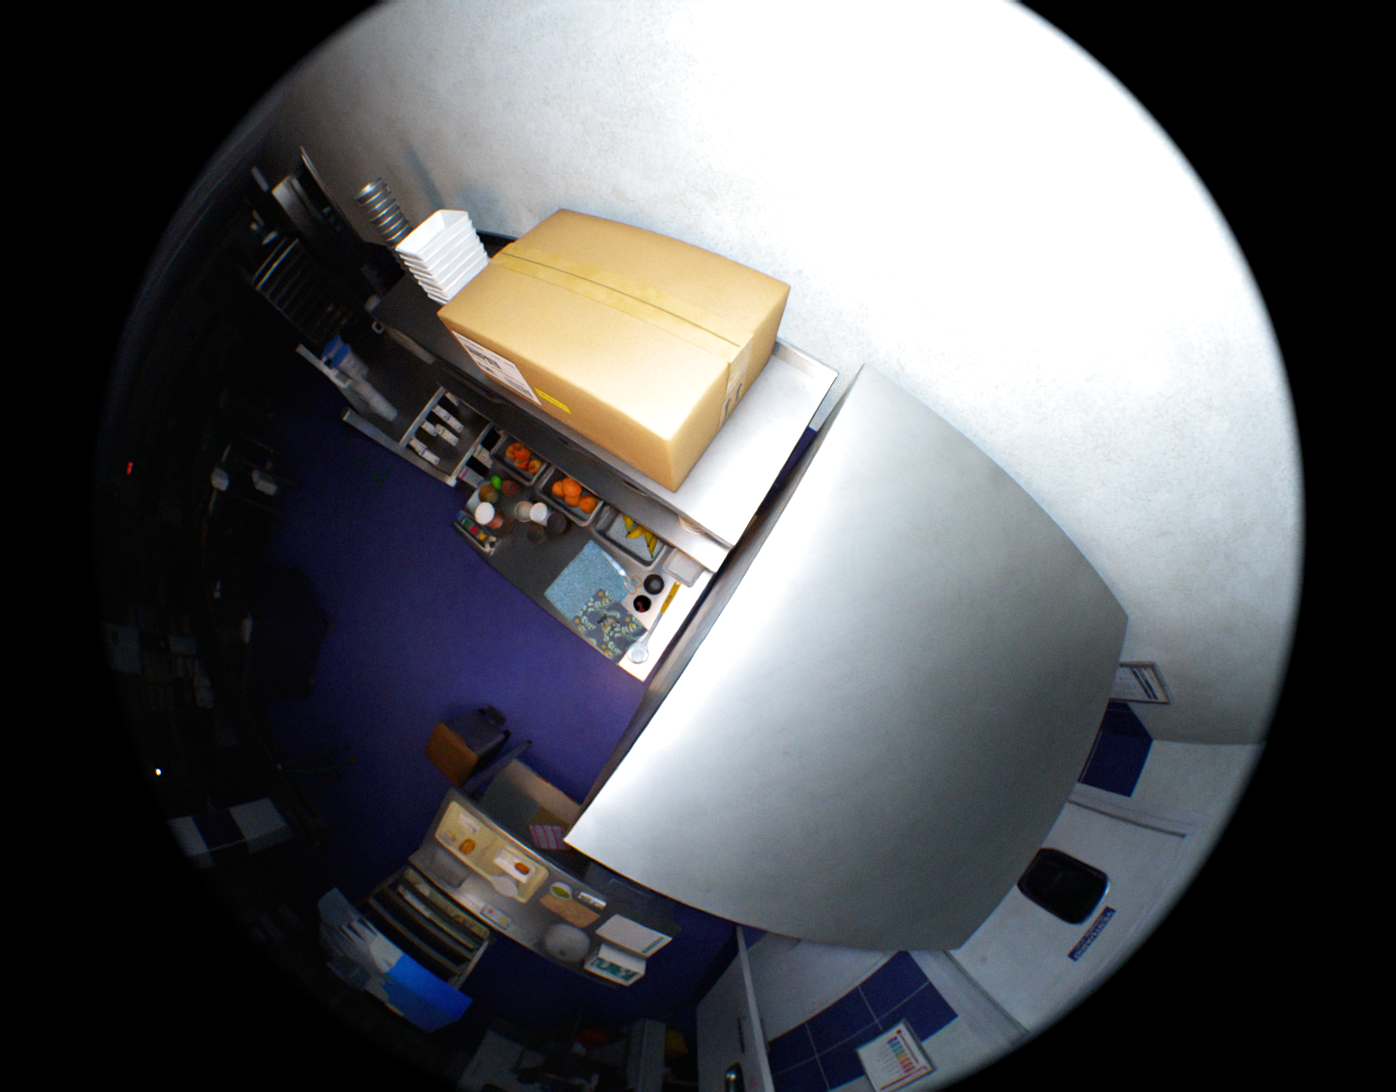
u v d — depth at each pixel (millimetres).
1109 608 353
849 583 361
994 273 223
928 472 391
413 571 2205
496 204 486
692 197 347
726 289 371
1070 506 360
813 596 358
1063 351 225
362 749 1852
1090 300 159
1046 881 1461
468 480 1557
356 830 1619
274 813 1173
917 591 360
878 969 784
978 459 398
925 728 326
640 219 417
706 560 816
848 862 288
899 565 366
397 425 984
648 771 316
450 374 923
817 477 386
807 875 286
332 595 2126
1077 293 166
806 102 174
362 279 1989
